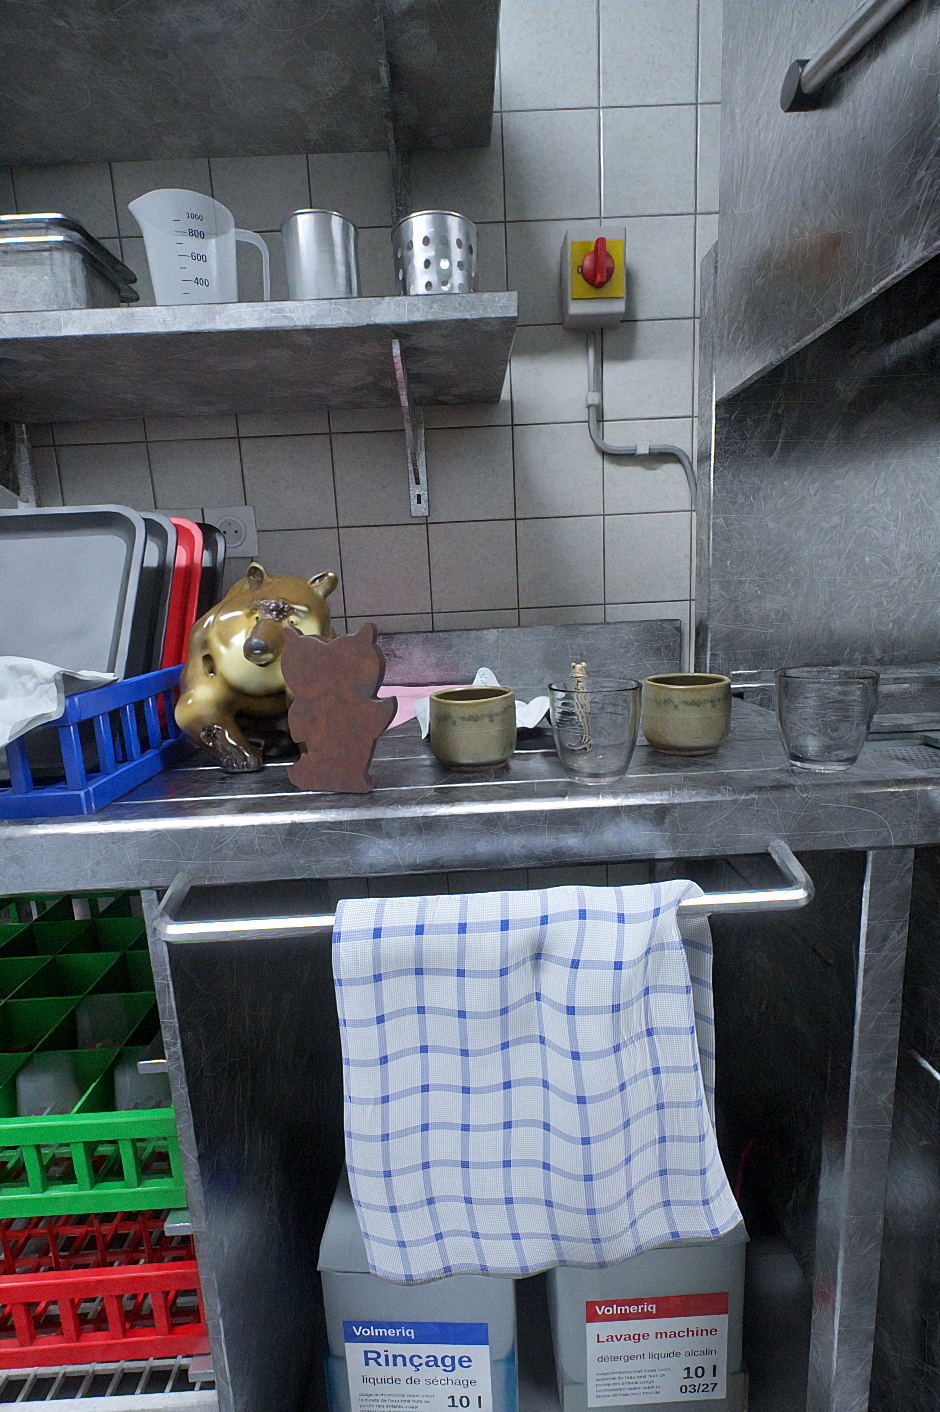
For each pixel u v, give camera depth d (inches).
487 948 16.30
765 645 40.02
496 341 29.71
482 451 40.99
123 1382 33.58
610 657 42.72
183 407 37.53
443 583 42.44
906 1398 24.15
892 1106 21.70
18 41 28.72
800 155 27.11
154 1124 22.51
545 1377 32.92
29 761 23.99
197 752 28.23
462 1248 17.97
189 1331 24.30
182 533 32.75
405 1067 17.01
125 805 21.32
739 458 37.95
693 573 42.69
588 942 16.10
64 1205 23.03
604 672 42.89
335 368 32.24
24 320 26.86
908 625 39.99
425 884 46.29
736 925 37.65
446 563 42.21
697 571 40.94
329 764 21.33
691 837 18.71
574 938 16.25
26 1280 23.59
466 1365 29.00
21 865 18.40
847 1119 21.88
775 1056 33.50
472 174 38.14
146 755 24.23
